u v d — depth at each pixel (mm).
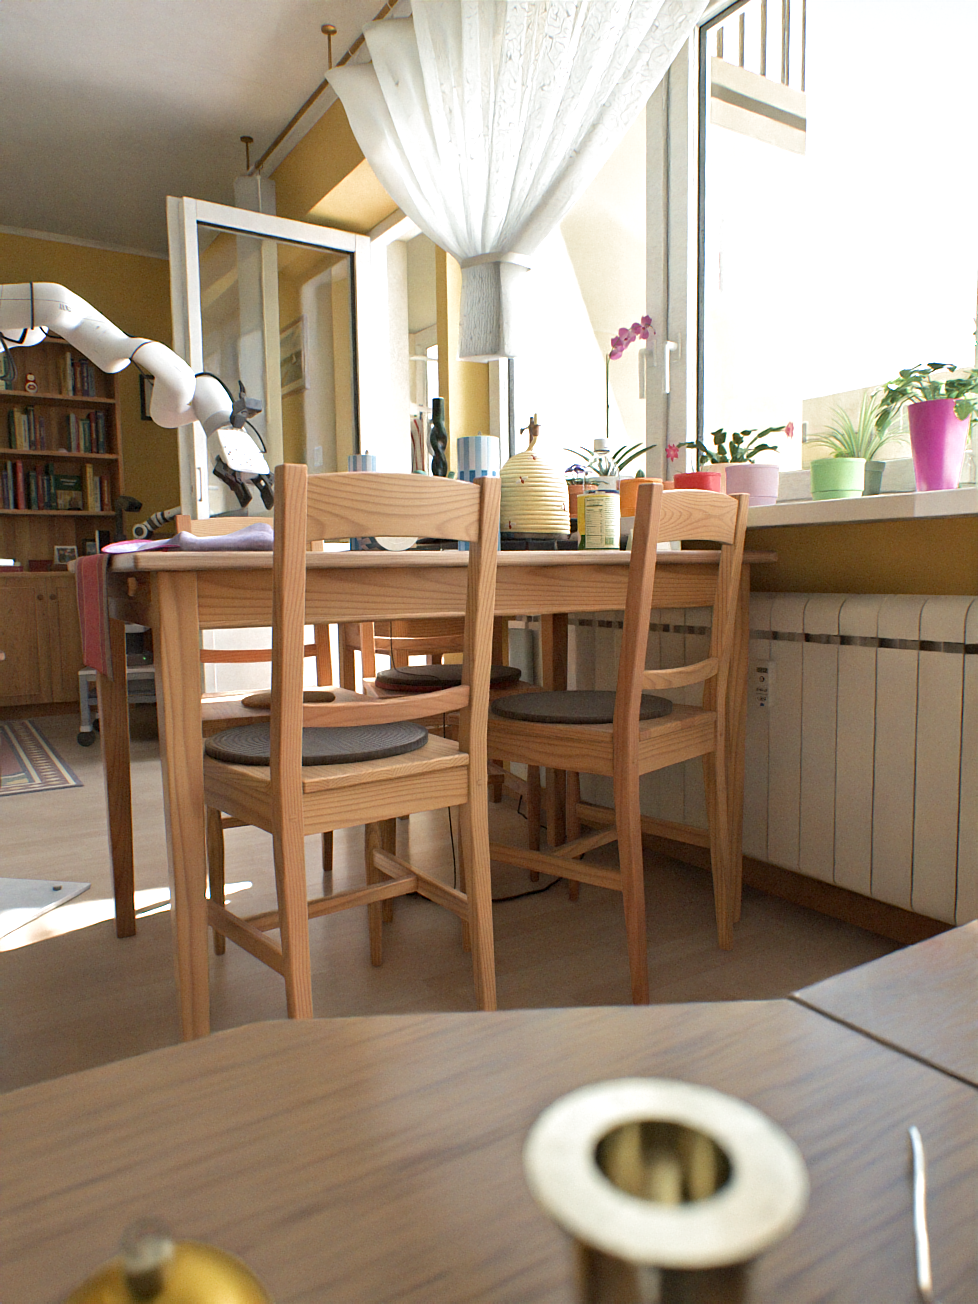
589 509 1591
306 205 3651
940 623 1506
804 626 1739
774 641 1802
